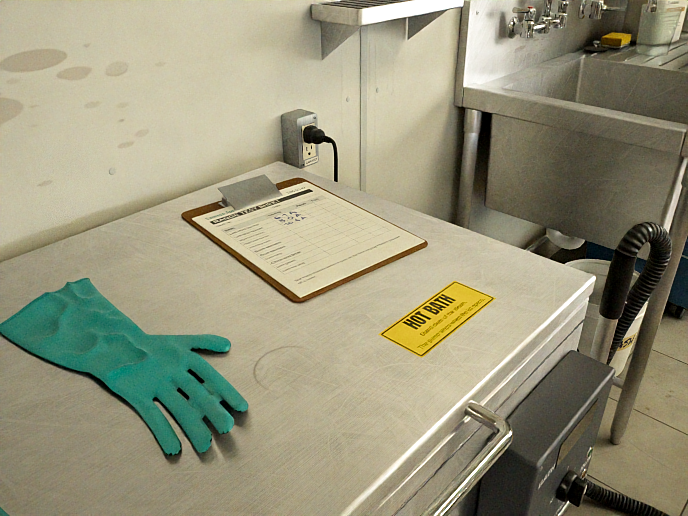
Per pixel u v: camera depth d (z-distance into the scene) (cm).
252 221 89.7
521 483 64.1
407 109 147.7
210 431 52.8
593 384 72.2
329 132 129.7
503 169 165.5
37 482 49.5
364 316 69.4
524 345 64.9
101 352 62.9
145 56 93.0
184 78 99.3
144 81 94.2
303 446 52.7
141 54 92.4
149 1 90.4
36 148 85.5
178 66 97.7
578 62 192.6
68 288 72.9
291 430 54.3
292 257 80.3
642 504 148.1
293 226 88.2
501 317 69.0
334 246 82.8
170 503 47.7
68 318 68.1
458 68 156.9
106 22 86.8
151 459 51.5
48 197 89.2
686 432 173.3
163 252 82.8
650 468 162.3
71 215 92.8
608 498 150.0
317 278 75.7
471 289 74.1
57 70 84.0
